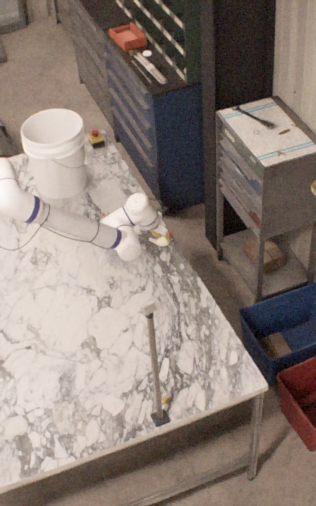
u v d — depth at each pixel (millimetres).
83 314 3124
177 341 2995
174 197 4671
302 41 3338
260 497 3312
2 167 2787
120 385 2854
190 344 2980
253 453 3187
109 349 2983
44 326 3087
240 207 3810
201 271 4367
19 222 3564
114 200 3639
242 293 4226
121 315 3109
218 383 2836
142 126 4499
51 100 5788
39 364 2945
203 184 4693
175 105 4194
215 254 4461
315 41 3228
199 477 3178
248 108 3689
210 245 4518
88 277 3277
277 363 3592
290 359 3617
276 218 3604
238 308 4148
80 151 3555
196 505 3304
